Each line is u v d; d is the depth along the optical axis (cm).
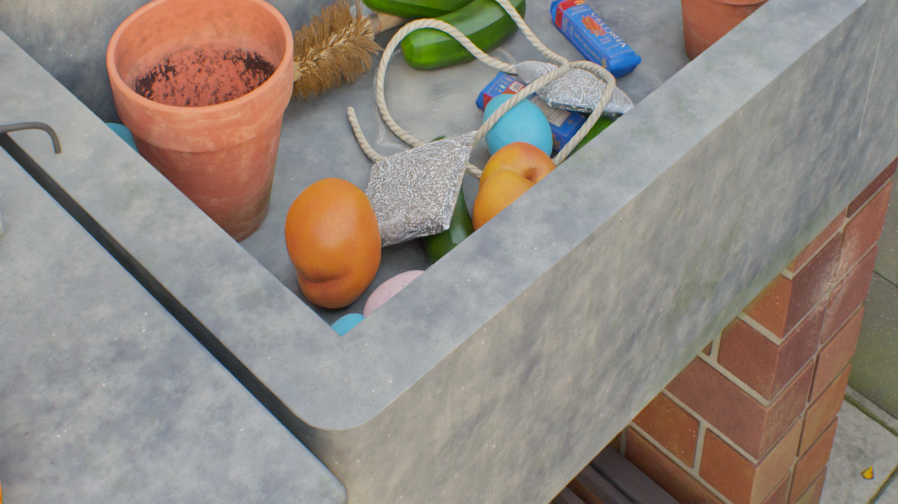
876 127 133.7
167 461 78.8
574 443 110.0
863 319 203.3
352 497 87.5
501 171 117.0
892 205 191.7
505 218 97.0
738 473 159.5
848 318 162.1
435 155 119.1
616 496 162.3
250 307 90.4
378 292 110.2
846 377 169.2
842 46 117.7
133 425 80.5
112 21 123.7
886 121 135.2
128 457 78.9
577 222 96.9
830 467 199.7
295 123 133.3
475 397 93.5
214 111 109.6
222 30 122.9
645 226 102.7
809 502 178.2
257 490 77.5
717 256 116.4
